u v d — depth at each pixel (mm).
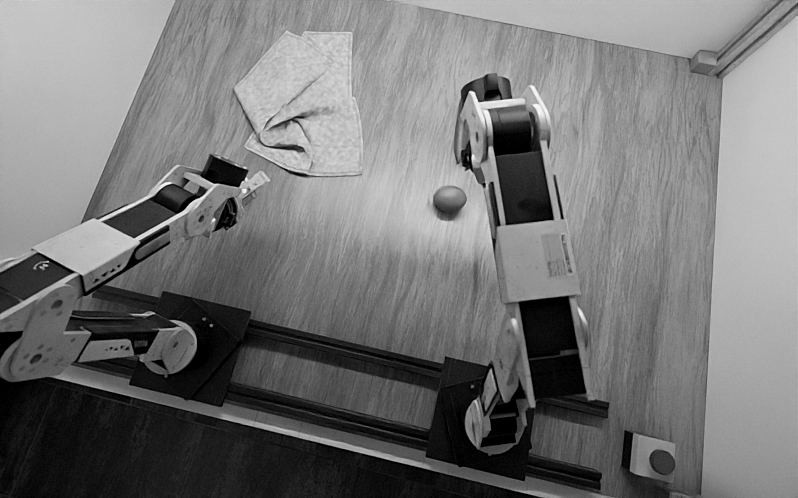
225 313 849
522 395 484
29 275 438
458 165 967
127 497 1537
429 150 975
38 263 452
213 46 1038
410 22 1058
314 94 1004
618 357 868
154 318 698
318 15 1061
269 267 908
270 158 964
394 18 1060
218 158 639
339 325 880
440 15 1063
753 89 908
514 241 412
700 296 898
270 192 949
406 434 807
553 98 1009
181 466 1562
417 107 1001
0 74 702
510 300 401
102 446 1577
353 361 863
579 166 968
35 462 1563
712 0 881
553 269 407
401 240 924
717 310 871
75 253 472
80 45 835
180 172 626
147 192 947
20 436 1584
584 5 960
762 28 872
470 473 818
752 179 854
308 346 840
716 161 972
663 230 932
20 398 1615
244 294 894
